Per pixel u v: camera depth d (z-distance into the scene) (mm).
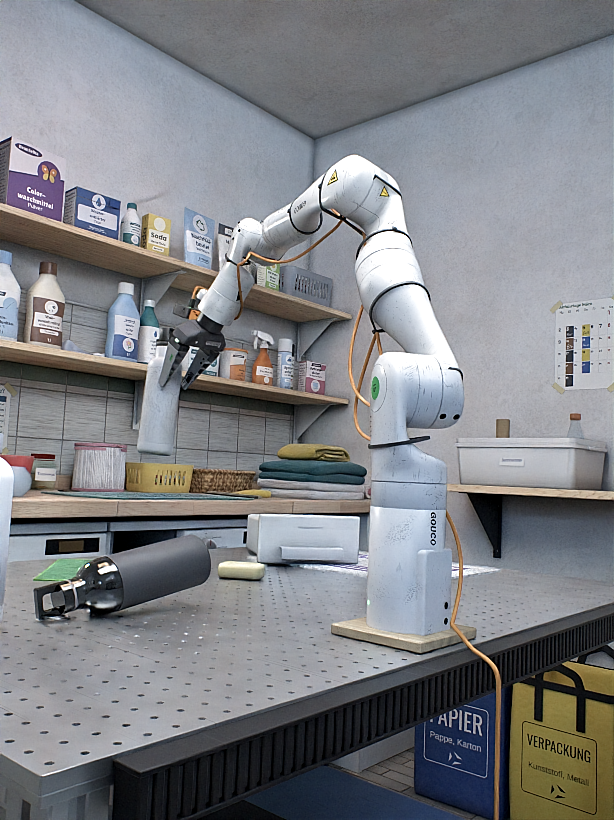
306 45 2591
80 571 912
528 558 2469
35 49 2289
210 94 2842
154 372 1501
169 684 638
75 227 2090
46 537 1606
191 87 2770
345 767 2455
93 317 2415
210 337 1467
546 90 2592
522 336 2561
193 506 1877
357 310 3058
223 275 1417
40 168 2100
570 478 2122
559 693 2019
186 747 503
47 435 2279
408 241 1050
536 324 2532
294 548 1482
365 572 1419
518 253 2602
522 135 2637
